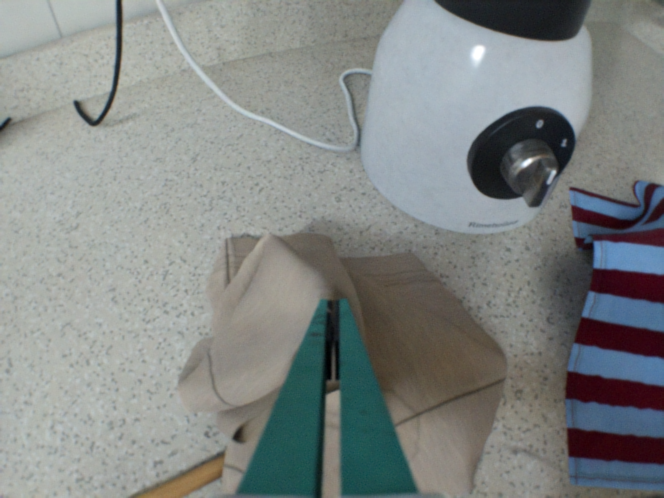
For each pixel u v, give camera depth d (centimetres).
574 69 22.4
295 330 19.8
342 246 31.2
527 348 27.1
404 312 25.4
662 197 29.9
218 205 33.0
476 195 27.9
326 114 40.2
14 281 28.1
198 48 42.5
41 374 24.3
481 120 23.7
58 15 34.2
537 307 28.9
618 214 34.5
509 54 21.5
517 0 19.9
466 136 24.7
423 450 21.7
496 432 23.9
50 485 20.5
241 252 29.5
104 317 27.0
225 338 23.3
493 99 22.9
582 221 33.7
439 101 24.2
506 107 23.0
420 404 22.8
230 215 32.5
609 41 56.8
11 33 33.1
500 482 22.2
